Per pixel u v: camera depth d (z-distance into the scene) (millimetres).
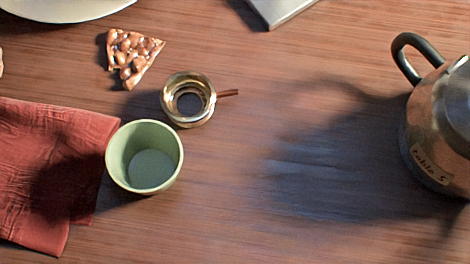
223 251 675
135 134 677
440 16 754
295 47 744
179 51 743
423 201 689
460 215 684
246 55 741
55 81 733
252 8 752
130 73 731
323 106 722
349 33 748
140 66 729
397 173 698
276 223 683
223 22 754
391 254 672
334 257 672
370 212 686
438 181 652
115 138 657
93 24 755
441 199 689
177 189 695
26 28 754
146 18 756
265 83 731
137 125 664
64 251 676
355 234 679
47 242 677
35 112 703
